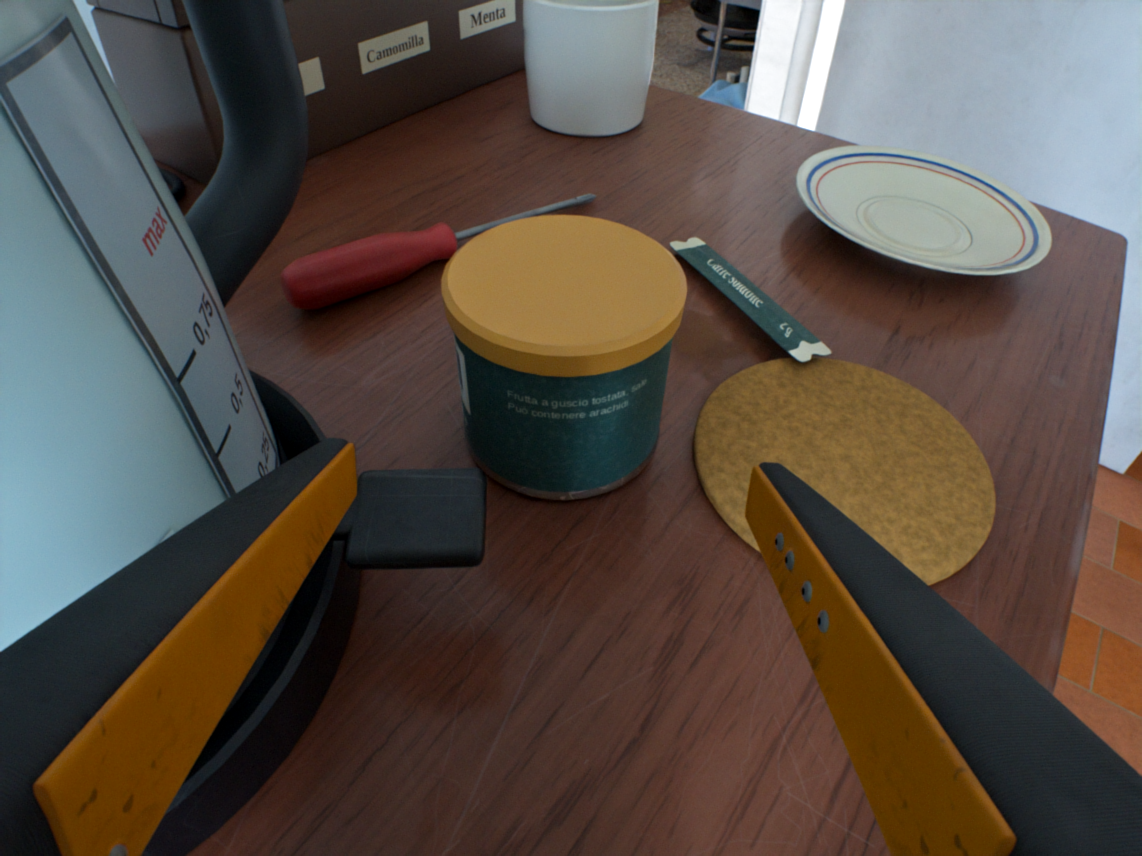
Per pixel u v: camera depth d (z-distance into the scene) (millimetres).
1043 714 56
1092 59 1058
